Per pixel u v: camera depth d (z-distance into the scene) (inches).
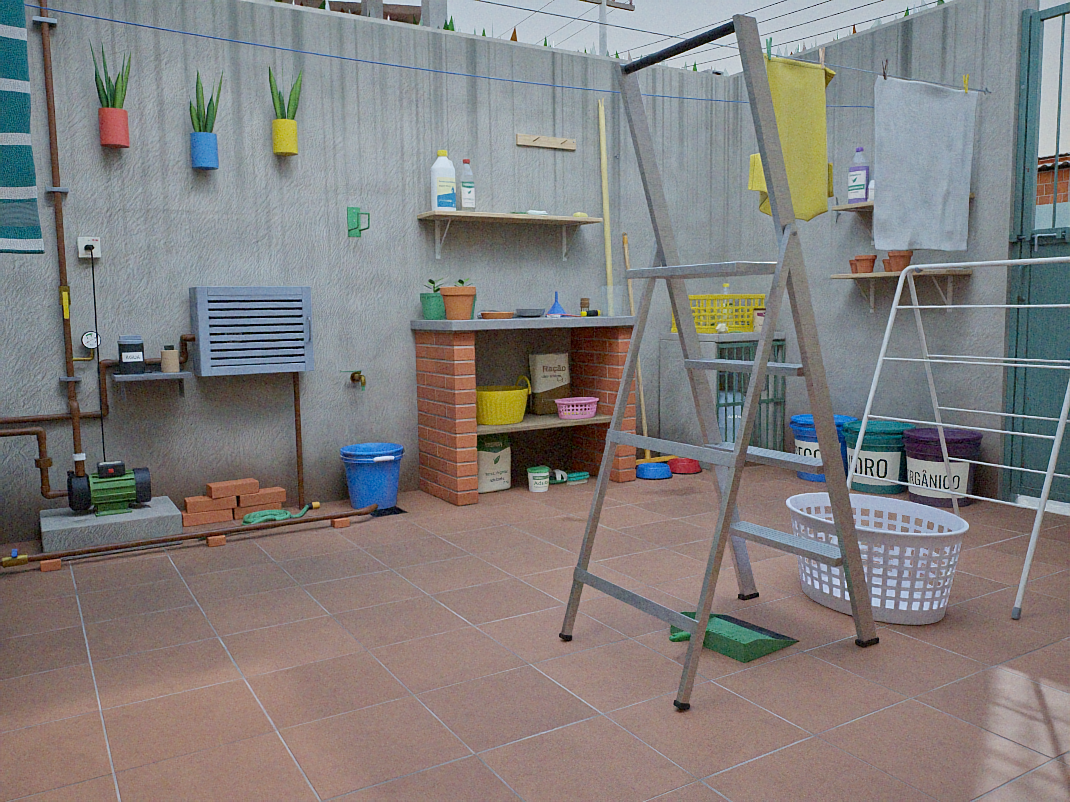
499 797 59.17
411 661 82.21
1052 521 130.21
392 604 98.15
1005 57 137.10
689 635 82.19
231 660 83.16
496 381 166.42
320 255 146.82
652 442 81.42
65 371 128.58
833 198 167.55
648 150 85.56
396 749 65.84
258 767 63.55
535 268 168.81
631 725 69.01
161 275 134.27
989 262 104.13
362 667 81.03
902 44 152.54
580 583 86.73
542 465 169.89
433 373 151.02
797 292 75.18
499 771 62.50
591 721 69.80
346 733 68.44
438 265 158.17
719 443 92.75
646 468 166.51
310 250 145.87
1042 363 137.19
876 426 153.88
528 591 101.92
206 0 134.33
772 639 82.88
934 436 141.52
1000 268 140.11
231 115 137.61
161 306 134.64
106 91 128.31
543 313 164.56
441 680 77.90
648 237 182.40
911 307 111.65
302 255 145.25
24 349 125.64
